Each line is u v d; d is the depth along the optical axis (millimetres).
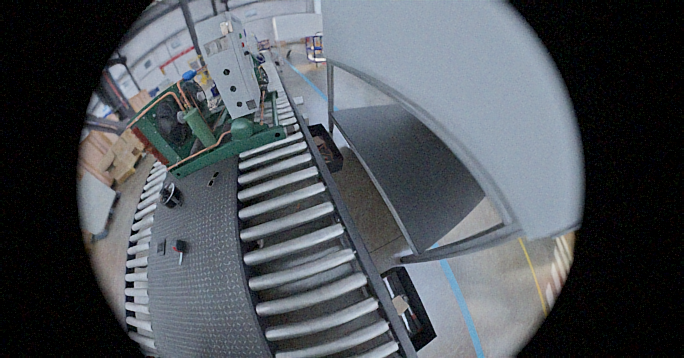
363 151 853
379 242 769
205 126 603
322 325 351
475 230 739
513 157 126
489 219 768
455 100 211
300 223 594
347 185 992
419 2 129
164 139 479
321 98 1785
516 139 112
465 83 170
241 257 491
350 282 444
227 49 347
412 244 558
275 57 5192
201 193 656
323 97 1802
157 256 398
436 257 412
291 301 402
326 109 1592
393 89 398
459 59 152
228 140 917
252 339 293
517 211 130
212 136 676
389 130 982
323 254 741
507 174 145
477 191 673
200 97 772
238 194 652
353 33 400
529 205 102
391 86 389
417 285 606
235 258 479
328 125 1282
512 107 100
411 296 486
